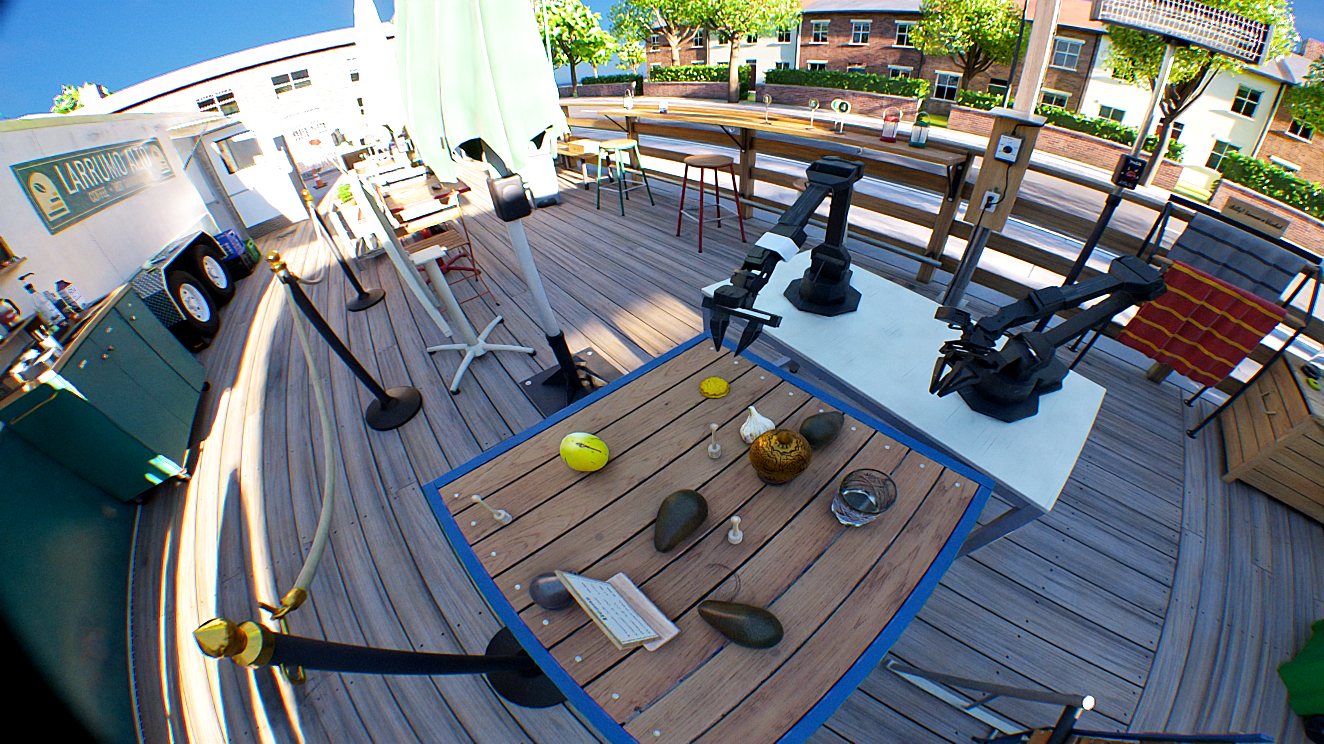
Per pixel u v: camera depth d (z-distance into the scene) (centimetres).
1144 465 121.9
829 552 49.7
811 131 216.3
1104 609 76.6
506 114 80.3
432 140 77.8
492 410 153.6
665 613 41.6
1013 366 71.9
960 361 60.6
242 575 67.8
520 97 81.7
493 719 56.0
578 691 31.1
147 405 80.7
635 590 42.1
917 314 104.0
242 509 89.2
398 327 199.9
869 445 66.4
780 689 32.8
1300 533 70.6
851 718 62.6
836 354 90.0
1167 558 85.2
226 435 116.2
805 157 264.9
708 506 56.5
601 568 46.7
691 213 348.0
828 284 101.7
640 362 183.4
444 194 200.1
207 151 249.9
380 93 215.6
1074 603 81.2
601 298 229.0
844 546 50.4
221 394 137.0
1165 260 120.2
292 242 328.0
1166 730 35.3
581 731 57.6
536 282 126.9
